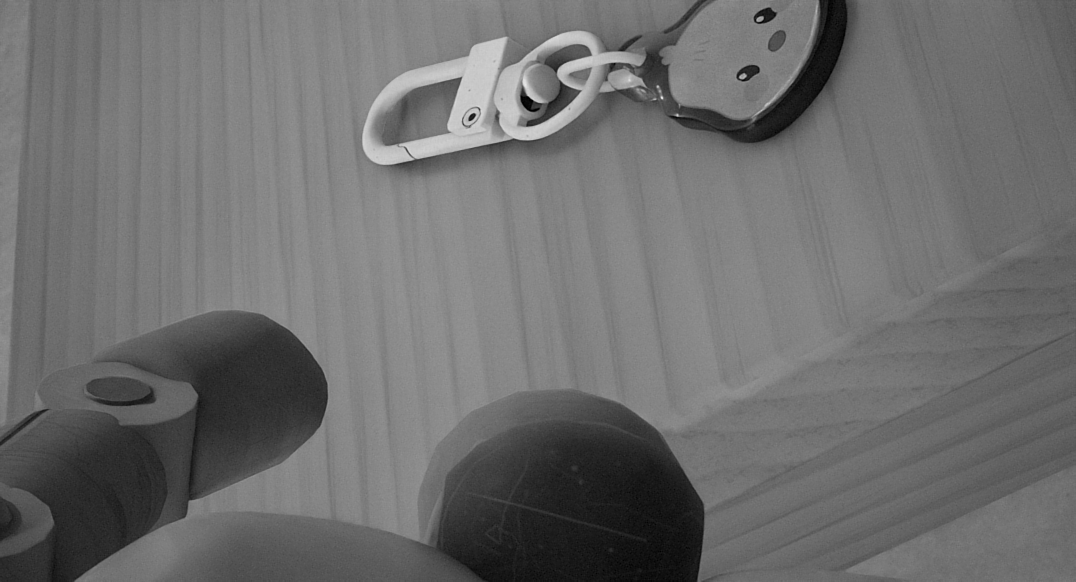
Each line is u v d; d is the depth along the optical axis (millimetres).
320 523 178
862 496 433
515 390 385
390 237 424
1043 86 342
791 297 355
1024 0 352
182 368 280
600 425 187
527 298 393
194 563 172
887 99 361
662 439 211
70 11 537
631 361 370
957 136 348
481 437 207
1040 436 422
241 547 173
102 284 477
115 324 468
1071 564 1276
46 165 513
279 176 455
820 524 440
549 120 402
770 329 355
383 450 399
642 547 180
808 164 365
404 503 389
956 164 346
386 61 450
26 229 506
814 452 368
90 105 513
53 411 269
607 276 383
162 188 479
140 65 507
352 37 460
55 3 544
